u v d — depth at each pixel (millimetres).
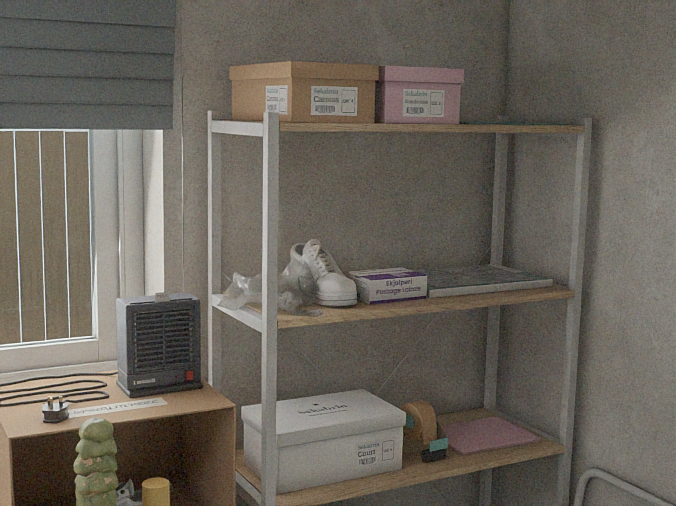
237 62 2201
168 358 1967
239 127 1983
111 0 1992
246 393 2342
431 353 2606
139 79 2064
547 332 2500
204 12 2145
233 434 1897
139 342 1922
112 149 2262
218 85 2187
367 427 2135
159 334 1941
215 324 2211
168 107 2112
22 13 1909
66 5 1948
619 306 2260
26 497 2056
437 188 2533
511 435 2429
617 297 2264
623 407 2267
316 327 2413
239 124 1982
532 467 2588
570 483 2452
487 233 2640
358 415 2155
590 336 2355
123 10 2007
